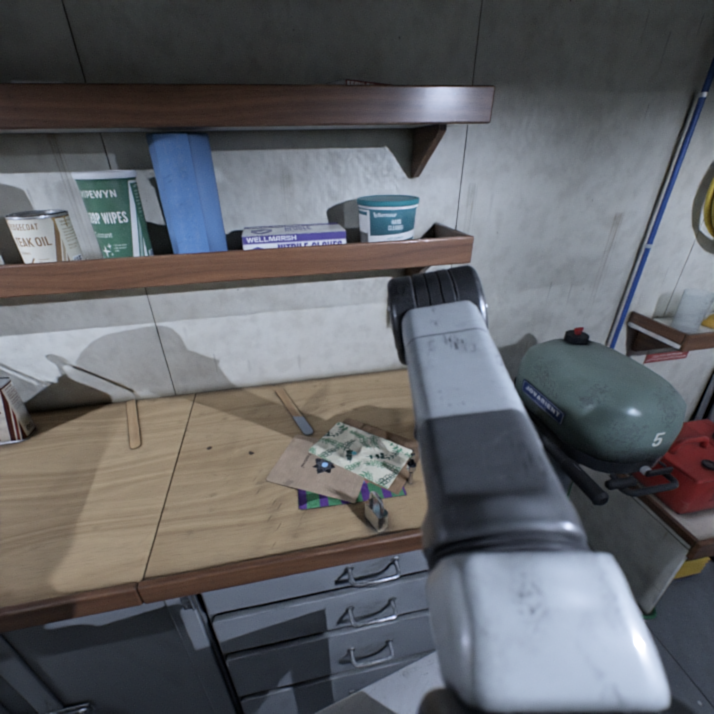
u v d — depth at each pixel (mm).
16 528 748
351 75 856
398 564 784
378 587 839
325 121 705
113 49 761
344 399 1114
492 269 1156
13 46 732
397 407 1074
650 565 1371
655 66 970
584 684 151
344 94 691
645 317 1287
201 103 657
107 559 686
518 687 151
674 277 1304
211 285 1018
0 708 796
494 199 1054
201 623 777
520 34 881
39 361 1027
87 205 755
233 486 831
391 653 932
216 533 728
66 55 752
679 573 1506
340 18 805
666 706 150
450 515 203
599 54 932
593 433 881
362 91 694
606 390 874
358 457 893
